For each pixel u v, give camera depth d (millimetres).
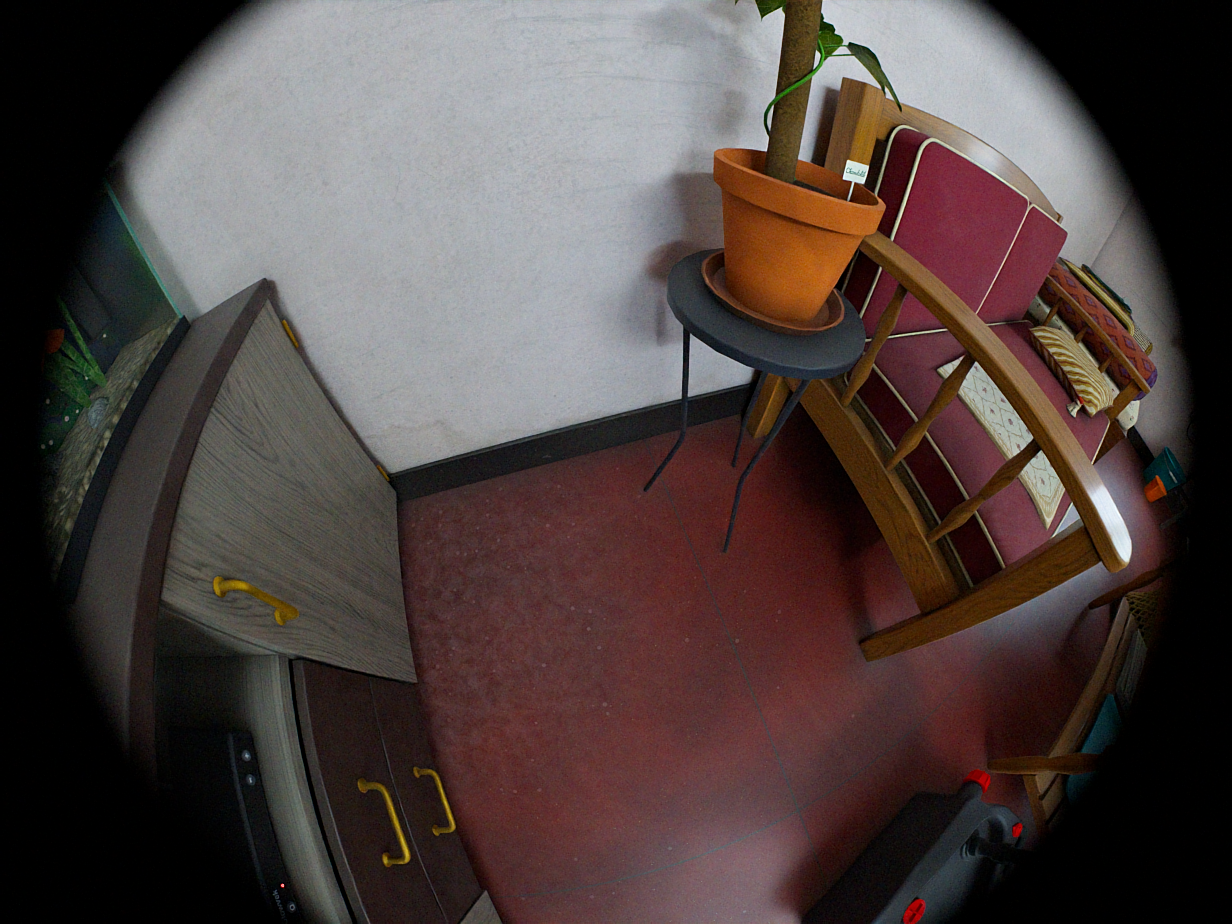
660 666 635
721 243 566
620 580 732
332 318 443
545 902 338
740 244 338
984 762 392
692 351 754
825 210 248
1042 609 578
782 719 559
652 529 793
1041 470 398
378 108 255
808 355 360
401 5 162
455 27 209
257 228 285
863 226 258
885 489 539
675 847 419
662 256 561
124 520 126
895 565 722
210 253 264
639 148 406
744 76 330
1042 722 390
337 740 264
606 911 330
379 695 399
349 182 311
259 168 231
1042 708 413
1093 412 453
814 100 363
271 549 294
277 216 291
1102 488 180
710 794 483
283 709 225
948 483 438
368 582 506
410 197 365
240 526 251
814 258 302
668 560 755
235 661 239
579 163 405
